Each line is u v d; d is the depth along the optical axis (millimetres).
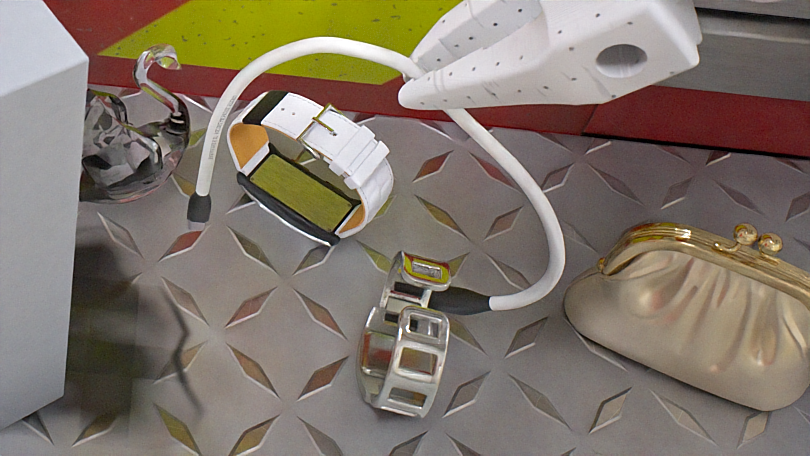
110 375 479
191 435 464
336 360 492
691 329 467
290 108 518
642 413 483
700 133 587
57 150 354
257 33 564
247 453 460
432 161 573
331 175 563
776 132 582
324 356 493
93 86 595
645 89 569
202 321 501
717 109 574
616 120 586
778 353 455
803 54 541
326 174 563
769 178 579
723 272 455
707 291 460
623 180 572
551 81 375
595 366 498
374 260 529
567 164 578
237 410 473
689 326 467
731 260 448
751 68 550
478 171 571
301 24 557
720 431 480
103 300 504
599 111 582
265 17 556
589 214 556
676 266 461
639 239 465
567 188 567
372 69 574
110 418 466
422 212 551
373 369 480
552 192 564
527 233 546
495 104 399
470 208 554
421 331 494
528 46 380
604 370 497
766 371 460
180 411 471
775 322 453
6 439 458
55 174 362
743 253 449
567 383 491
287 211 533
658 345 475
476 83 394
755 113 574
